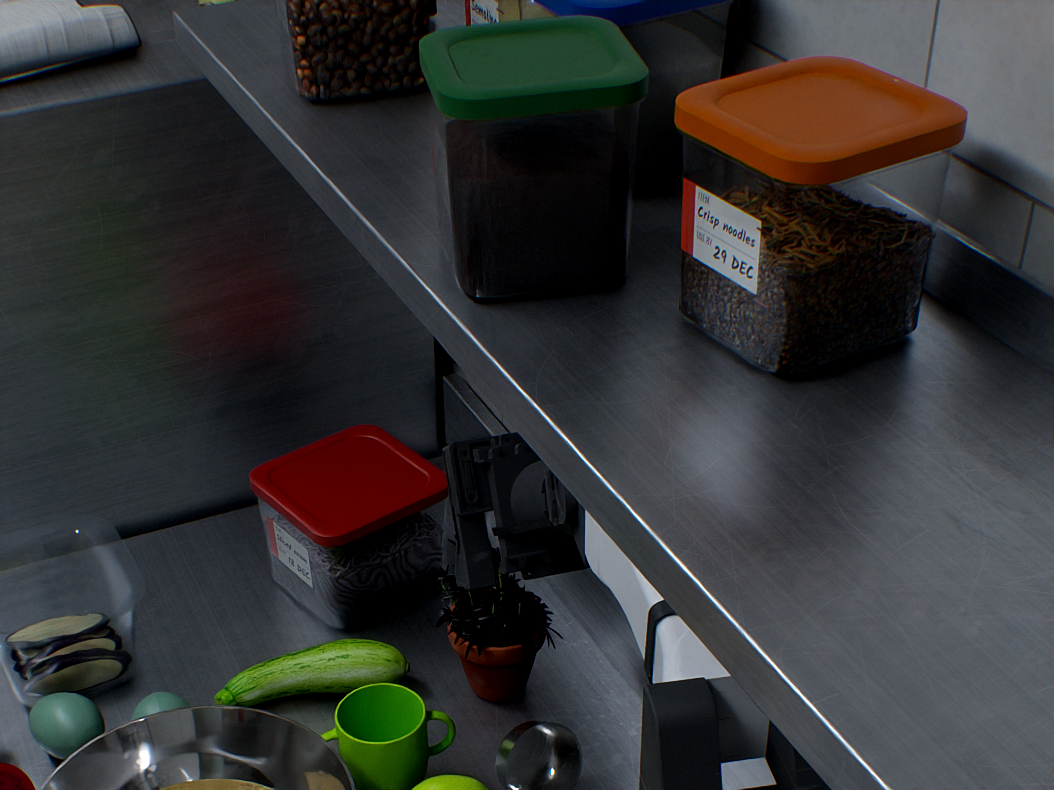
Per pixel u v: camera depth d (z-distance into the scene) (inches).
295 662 56.42
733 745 30.29
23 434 61.78
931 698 24.70
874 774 23.50
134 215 58.32
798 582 27.17
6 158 55.33
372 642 56.55
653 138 39.32
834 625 26.22
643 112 38.76
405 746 50.60
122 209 58.01
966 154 33.68
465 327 34.92
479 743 54.92
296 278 62.35
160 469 65.07
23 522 64.07
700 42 39.68
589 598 58.17
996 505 28.65
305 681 56.36
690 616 27.90
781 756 29.53
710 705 28.48
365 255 40.20
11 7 62.69
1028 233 32.56
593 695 56.58
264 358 63.89
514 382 32.97
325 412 66.51
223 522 66.25
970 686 24.88
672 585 28.25
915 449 30.21
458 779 49.35
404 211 39.81
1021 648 25.53
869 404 31.56
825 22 37.03
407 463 60.25
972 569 27.21
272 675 56.33
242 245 60.65
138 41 57.97
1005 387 31.80
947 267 34.20
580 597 59.00
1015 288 32.34
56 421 62.00
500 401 33.91
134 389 62.48
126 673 58.84
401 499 58.16
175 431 64.29
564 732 52.12
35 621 61.59
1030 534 27.91
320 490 59.10
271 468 60.28
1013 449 30.04
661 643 30.51
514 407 33.22
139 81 56.06
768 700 25.97
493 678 55.28
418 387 67.57
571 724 55.44
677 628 30.50
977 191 33.68
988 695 24.69
